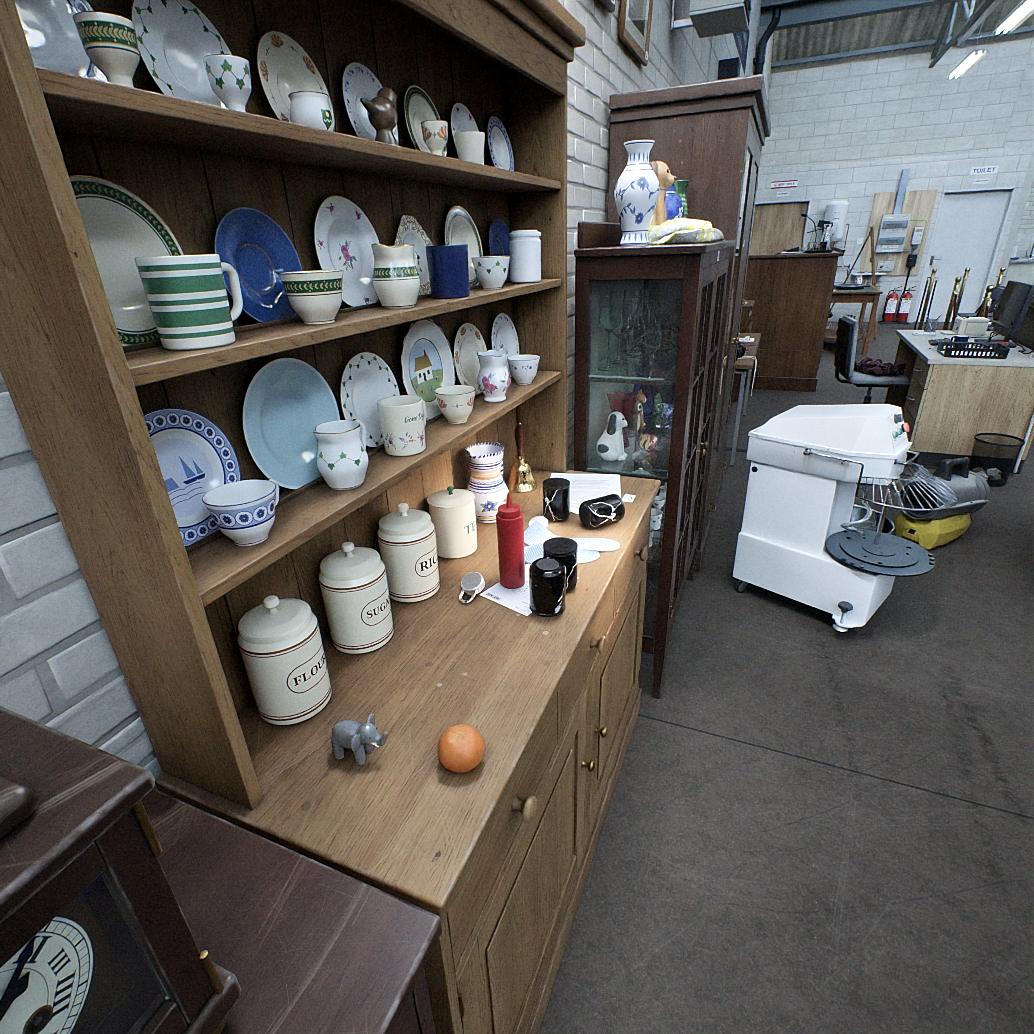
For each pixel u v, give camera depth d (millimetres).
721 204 2281
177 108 553
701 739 1965
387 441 1048
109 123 563
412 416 1027
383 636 1051
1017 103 10192
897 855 1577
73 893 337
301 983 499
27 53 434
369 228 1024
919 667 2245
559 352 1666
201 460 782
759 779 1813
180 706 720
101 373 523
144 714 768
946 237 9727
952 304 7010
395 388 1153
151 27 643
